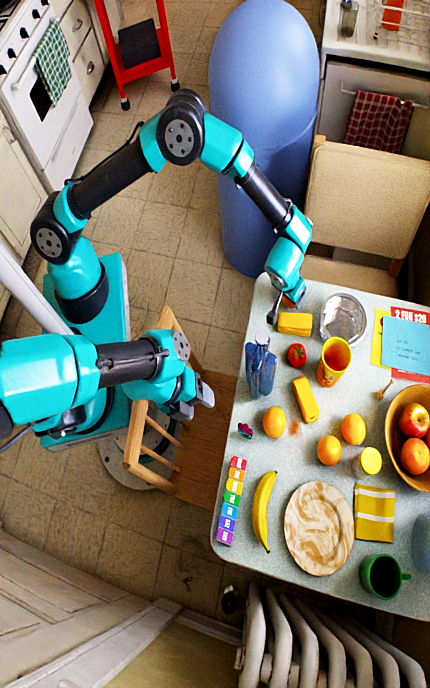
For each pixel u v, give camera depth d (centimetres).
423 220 168.9
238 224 177.6
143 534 170.3
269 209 88.9
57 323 100.1
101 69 262.4
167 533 169.2
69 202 94.7
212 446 134.2
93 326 113.4
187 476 131.9
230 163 82.3
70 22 218.2
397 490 94.8
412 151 151.9
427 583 86.5
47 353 44.4
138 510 174.1
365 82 135.9
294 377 108.4
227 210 177.6
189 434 136.7
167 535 168.9
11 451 191.3
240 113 129.6
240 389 109.2
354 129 145.8
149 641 104.1
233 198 166.2
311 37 124.1
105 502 177.1
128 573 165.4
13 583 110.4
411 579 87.4
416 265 172.0
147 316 207.7
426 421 91.7
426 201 115.6
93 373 49.2
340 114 150.1
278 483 99.4
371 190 119.2
